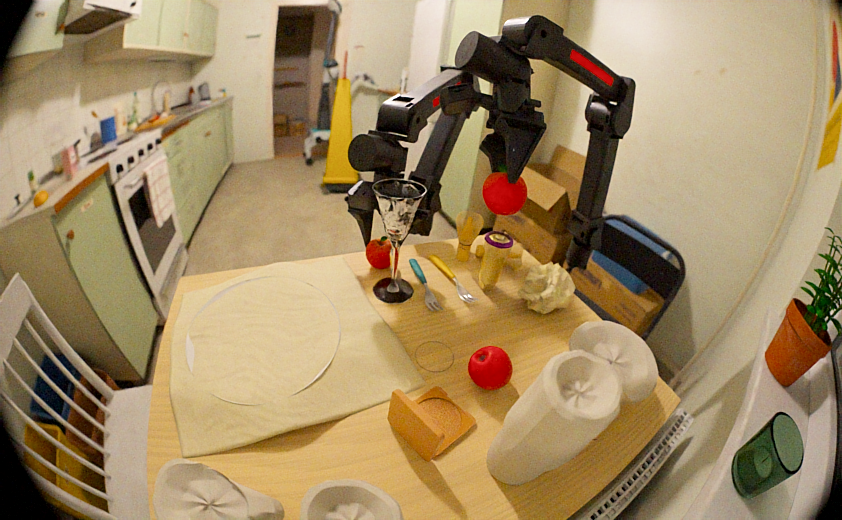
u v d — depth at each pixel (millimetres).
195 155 1706
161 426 214
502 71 360
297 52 5244
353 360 378
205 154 1952
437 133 654
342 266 575
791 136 518
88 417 227
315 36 4791
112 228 667
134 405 381
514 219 1897
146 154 915
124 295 712
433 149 651
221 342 346
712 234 1017
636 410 343
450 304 526
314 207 2360
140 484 231
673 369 1214
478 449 301
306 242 1910
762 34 458
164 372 282
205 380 282
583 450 295
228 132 2760
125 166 729
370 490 177
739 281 882
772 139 622
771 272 617
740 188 840
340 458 268
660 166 1244
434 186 654
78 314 449
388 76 3516
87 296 464
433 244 693
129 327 704
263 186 2631
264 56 2675
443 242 706
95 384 309
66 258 376
